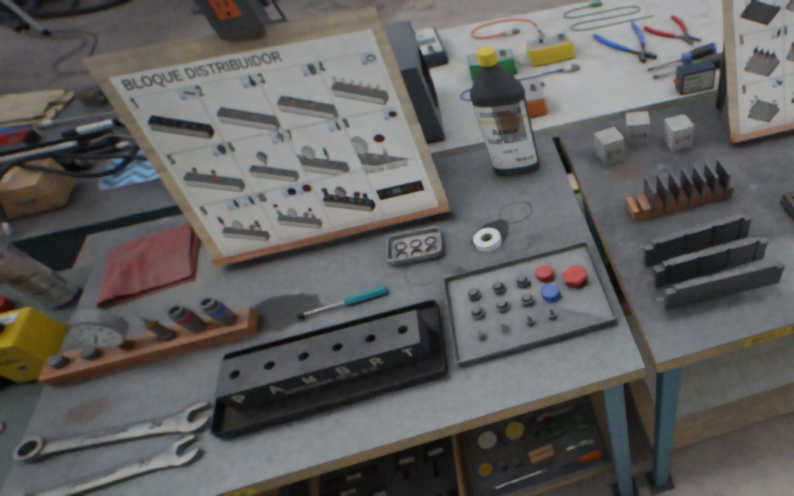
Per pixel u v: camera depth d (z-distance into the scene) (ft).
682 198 2.979
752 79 3.172
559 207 3.094
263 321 2.683
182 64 2.445
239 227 2.835
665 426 3.529
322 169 2.805
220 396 2.236
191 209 2.738
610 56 4.205
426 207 3.037
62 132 3.772
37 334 2.658
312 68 2.581
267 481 2.185
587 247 2.853
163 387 2.471
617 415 3.096
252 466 2.209
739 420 4.527
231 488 2.155
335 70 2.609
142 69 2.418
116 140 3.754
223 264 2.866
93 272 2.963
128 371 2.537
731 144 3.376
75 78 10.381
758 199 3.049
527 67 4.166
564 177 3.260
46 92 4.165
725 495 4.839
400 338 2.372
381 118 2.762
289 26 2.481
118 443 2.306
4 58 11.080
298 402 2.373
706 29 4.396
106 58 2.367
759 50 3.100
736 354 4.926
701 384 4.752
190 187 2.688
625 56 4.192
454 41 4.495
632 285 2.703
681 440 4.444
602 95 3.864
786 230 2.886
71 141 3.721
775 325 2.507
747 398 4.649
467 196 3.197
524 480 4.290
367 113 2.734
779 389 4.687
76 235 3.362
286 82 2.581
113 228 3.399
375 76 2.665
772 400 4.625
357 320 2.580
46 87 10.219
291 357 2.339
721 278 2.485
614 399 2.886
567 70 4.066
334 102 2.673
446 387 2.393
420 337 2.390
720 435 5.195
